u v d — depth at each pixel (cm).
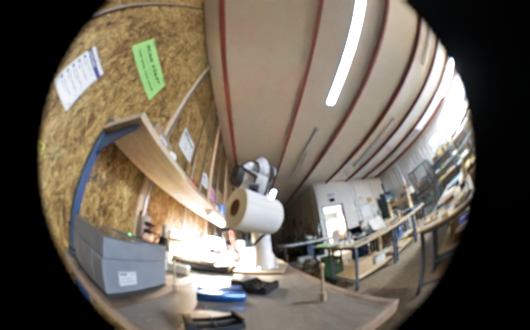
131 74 37.0
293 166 415.1
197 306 16.7
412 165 328.0
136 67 38.6
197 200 79.9
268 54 153.3
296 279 39.0
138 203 49.2
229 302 21.8
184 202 85.0
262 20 108.9
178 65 81.1
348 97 206.4
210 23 105.7
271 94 212.3
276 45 141.1
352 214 453.8
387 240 196.1
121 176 40.2
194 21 78.5
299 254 571.7
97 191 24.7
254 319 13.9
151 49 43.7
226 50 142.5
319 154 366.1
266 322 12.6
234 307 19.2
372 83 168.4
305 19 102.2
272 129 282.4
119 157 39.3
